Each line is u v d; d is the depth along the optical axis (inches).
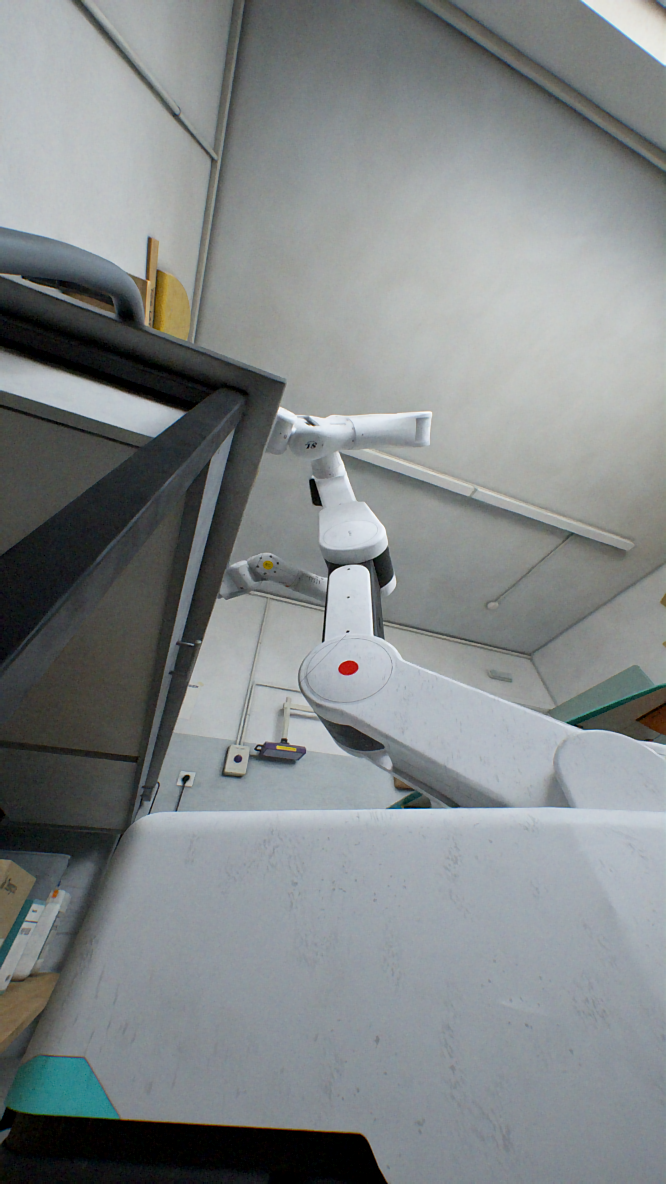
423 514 112.91
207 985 7.76
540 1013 6.95
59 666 27.97
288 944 8.18
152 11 36.61
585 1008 6.95
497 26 50.91
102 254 42.01
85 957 8.39
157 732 45.79
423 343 80.88
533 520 114.27
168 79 42.66
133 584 21.55
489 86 56.67
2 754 41.07
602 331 79.13
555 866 9.03
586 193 64.66
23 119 27.74
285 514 113.18
